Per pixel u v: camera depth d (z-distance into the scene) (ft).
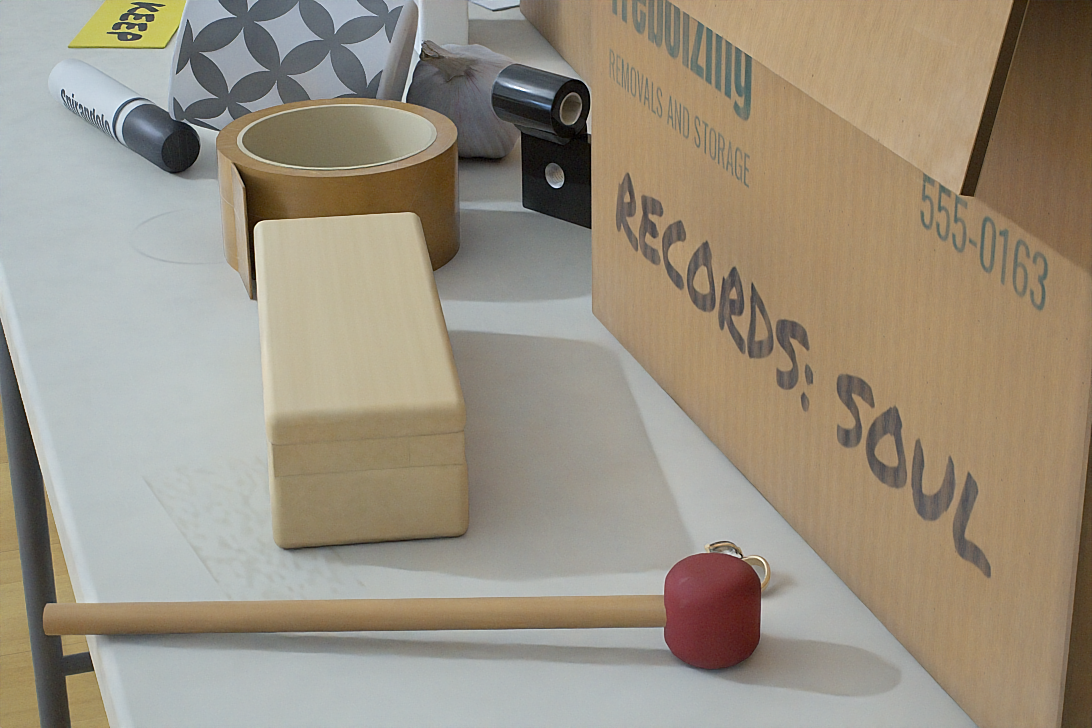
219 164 3.041
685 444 2.589
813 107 2.193
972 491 2.005
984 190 1.904
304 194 2.948
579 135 3.171
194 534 2.410
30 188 3.363
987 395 1.952
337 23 3.267
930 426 2.062
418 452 2.347
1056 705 1.918
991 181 1.891
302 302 2.566
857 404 2.199
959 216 1.952
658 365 2.705
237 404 2.694
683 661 2.162
